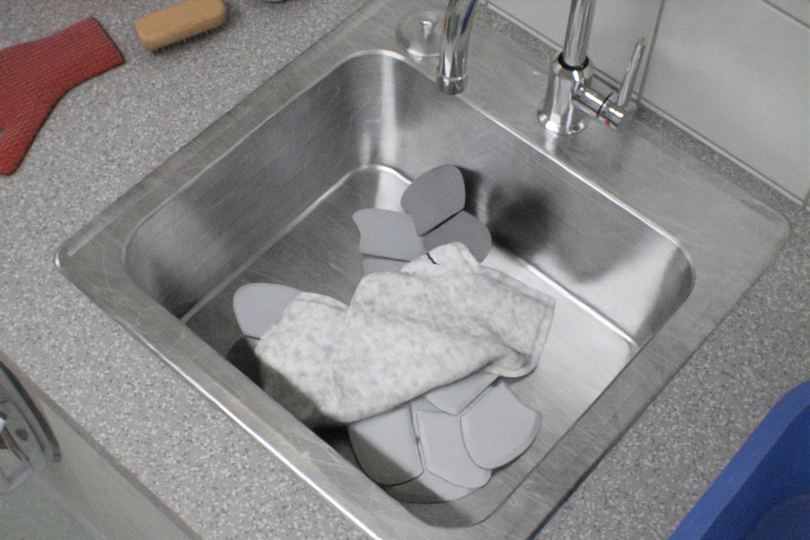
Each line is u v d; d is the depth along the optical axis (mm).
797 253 1179
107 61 1295
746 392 1096
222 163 1238
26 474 1621
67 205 1201
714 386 1099
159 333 1121
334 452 1059
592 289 1321
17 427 1528
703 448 1065
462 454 1237
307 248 1382
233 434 1069
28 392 1499
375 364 1255
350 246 1384
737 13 1116
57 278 1155
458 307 1316
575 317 1336
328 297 1302
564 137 1250
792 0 1060
